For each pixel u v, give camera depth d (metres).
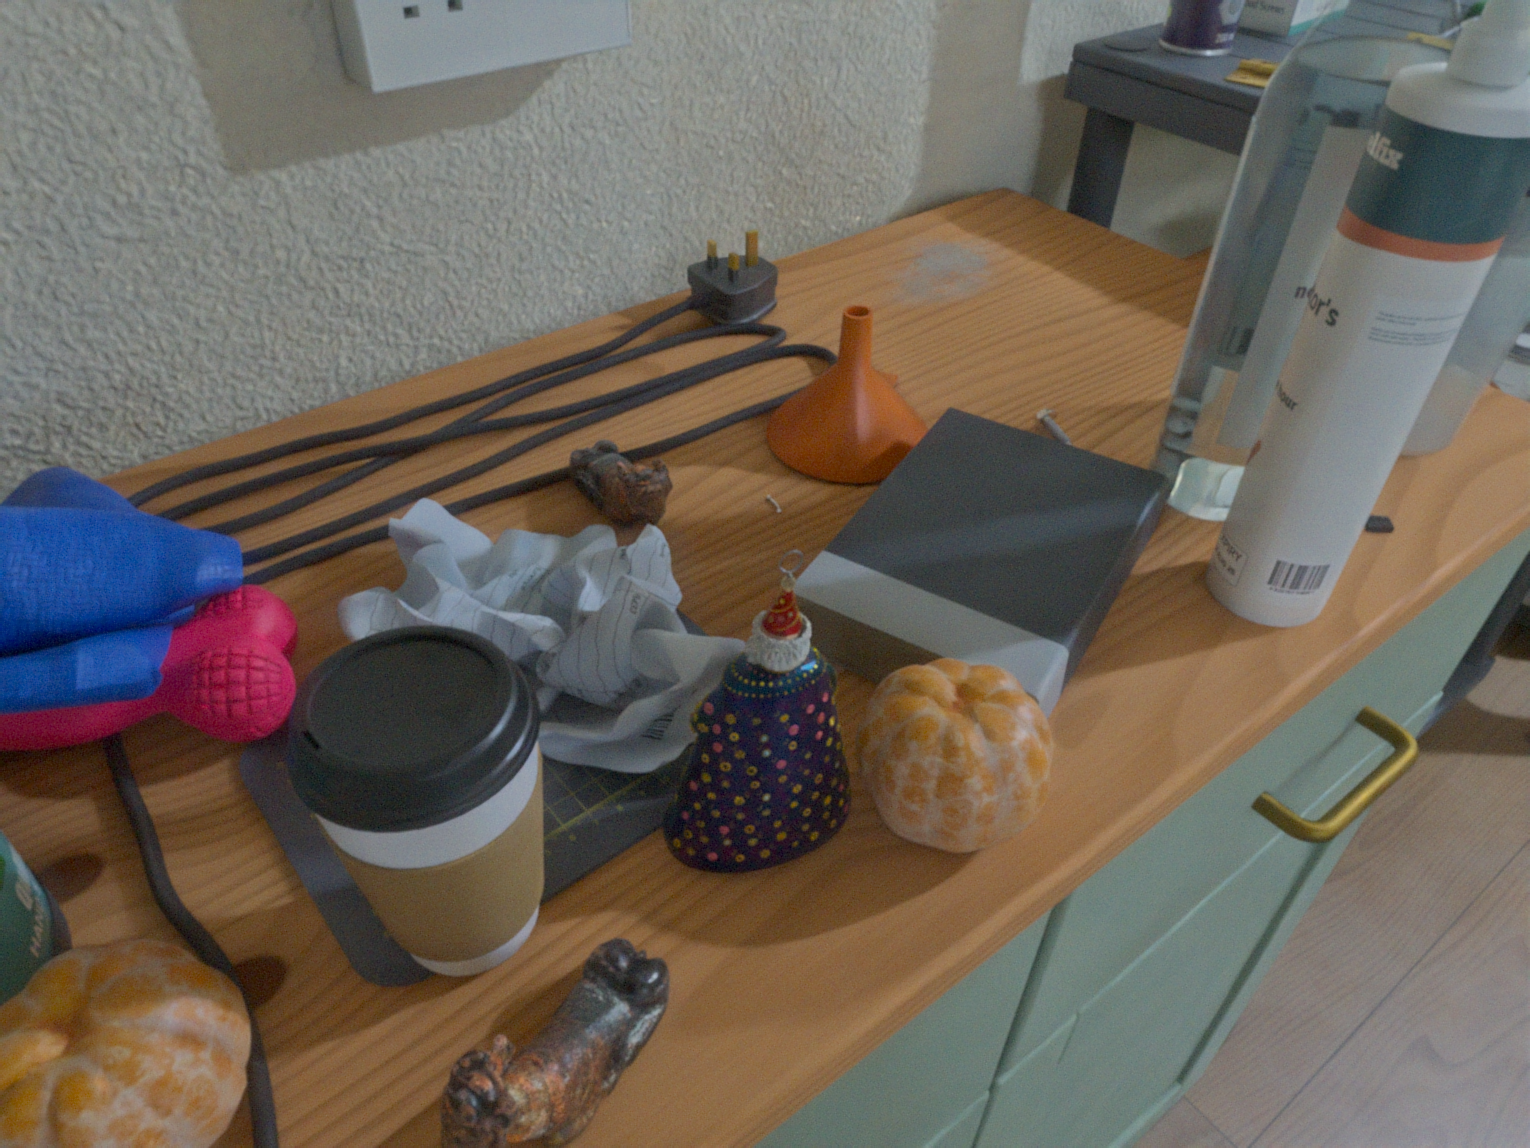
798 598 0.433
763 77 0.684
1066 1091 0.683
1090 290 0.711
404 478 0.543
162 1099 0.265
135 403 0.555
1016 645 0.411
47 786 0.394
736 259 0.644
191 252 0.533
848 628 0.427
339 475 0.544
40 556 0.378
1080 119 0.898
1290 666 0.448
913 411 0.568
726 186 0.711
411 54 0.514
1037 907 0.371
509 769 0.277
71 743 0.394
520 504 0.527
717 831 0.353
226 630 0.406
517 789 0.287
